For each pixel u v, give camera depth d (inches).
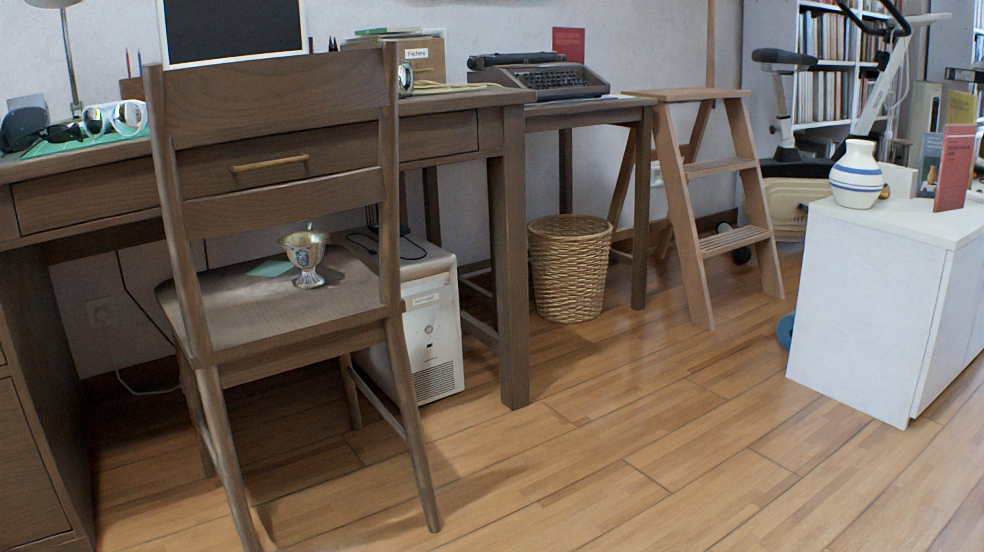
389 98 34.28
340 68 31.61
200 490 49.66
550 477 51.45
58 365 49.70
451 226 83.75
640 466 52.19
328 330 38.26
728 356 69.50
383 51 33.14
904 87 132.08
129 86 52.94
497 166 53.63
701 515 45.95
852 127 114.81
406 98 47.90
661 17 94.35
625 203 100.71
